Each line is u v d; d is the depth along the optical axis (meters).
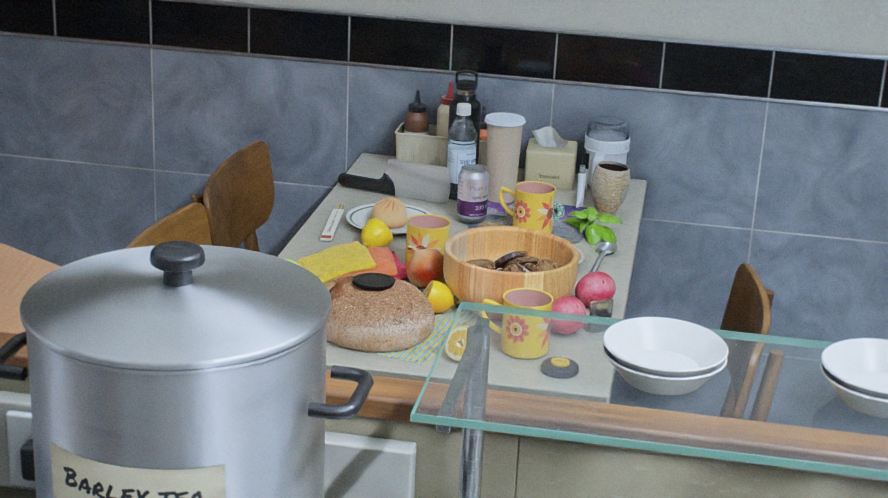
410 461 1.440
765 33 3.391
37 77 3.735
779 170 3.485
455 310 2.740
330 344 2.574
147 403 1.080
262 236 3.776
